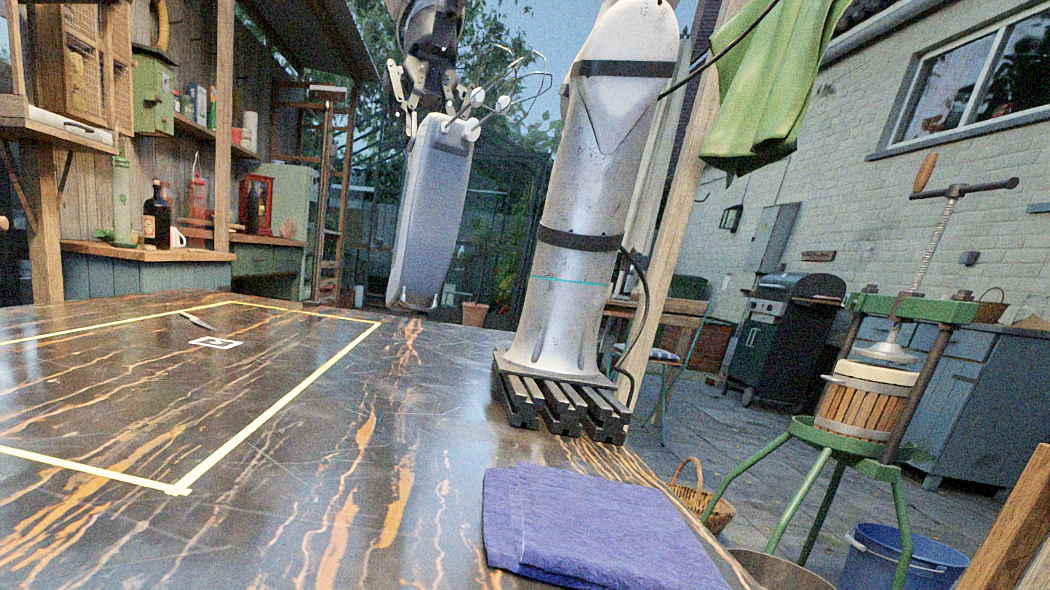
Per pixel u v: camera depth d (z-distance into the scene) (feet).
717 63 5.895
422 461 1.950
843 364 5.671
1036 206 11.053
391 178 39.373
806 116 19.586
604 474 2.023
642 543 1.390
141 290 6.522
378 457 1.942
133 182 8.347
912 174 14.480
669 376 13.100
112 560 1.185
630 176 2.554
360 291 32.133
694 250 27.109
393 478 1.777
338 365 3.349
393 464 1.893
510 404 2.616
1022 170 11.605
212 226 10.242
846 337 6.059
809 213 18.547
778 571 5.337
